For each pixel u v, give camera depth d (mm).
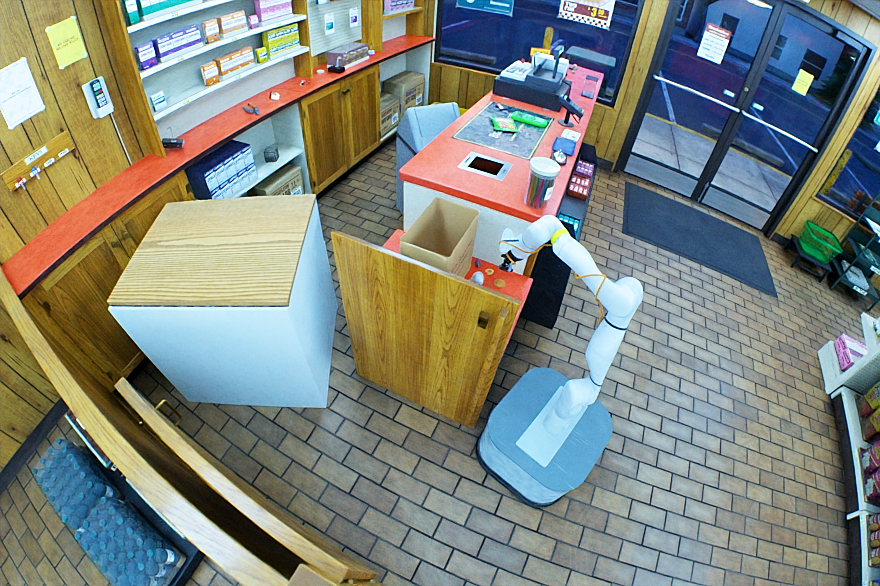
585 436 1430
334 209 2805
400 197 2702
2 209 999
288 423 1693
